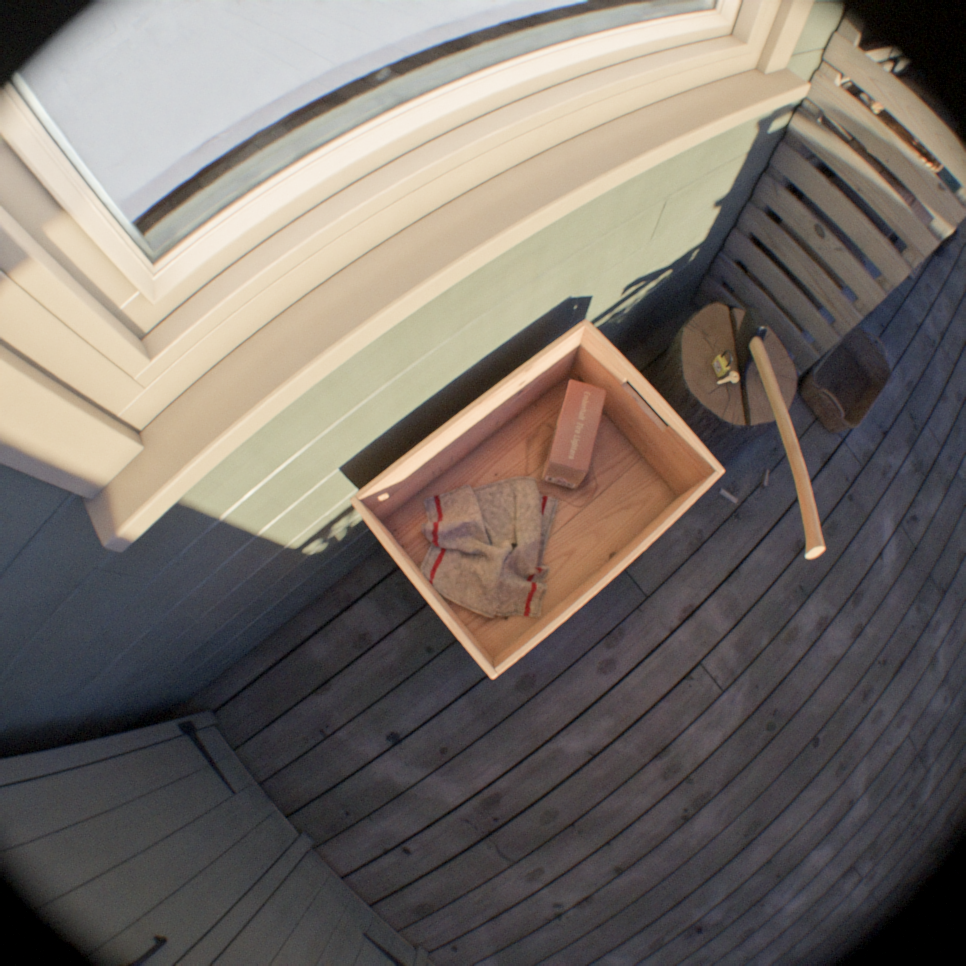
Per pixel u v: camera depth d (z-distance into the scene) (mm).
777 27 477
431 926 1230
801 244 1162
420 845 1304
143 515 442
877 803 1232
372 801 1339
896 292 1688
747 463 1534
